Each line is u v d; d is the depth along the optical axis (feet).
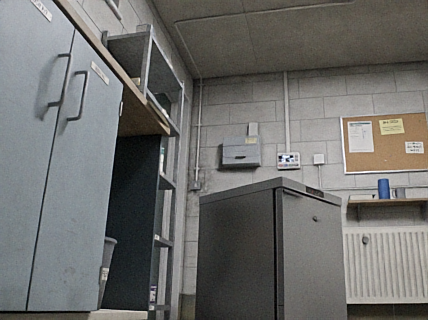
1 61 2.631
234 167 12.271
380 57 12.089
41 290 2.926
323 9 10.206
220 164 12.406
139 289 5.157
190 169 12.565
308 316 6.502
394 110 11.788
